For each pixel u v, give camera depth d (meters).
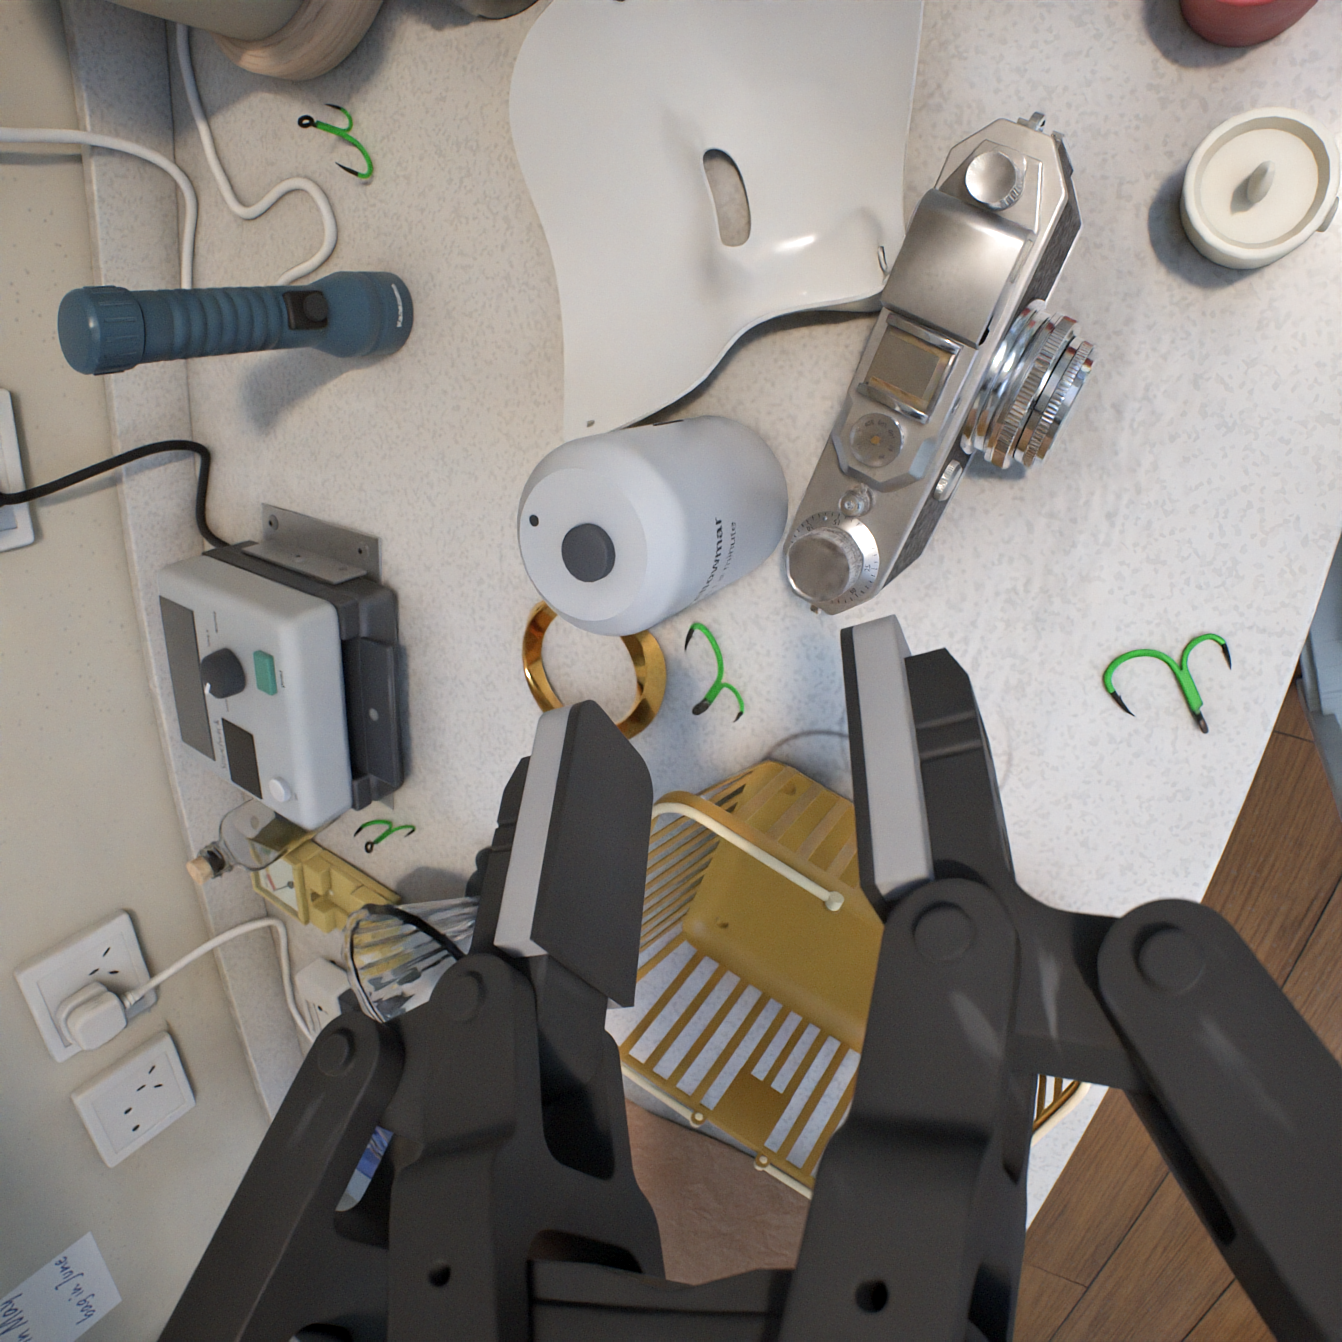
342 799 0.440
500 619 0.401
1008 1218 0.067
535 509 0.259
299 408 0.424
